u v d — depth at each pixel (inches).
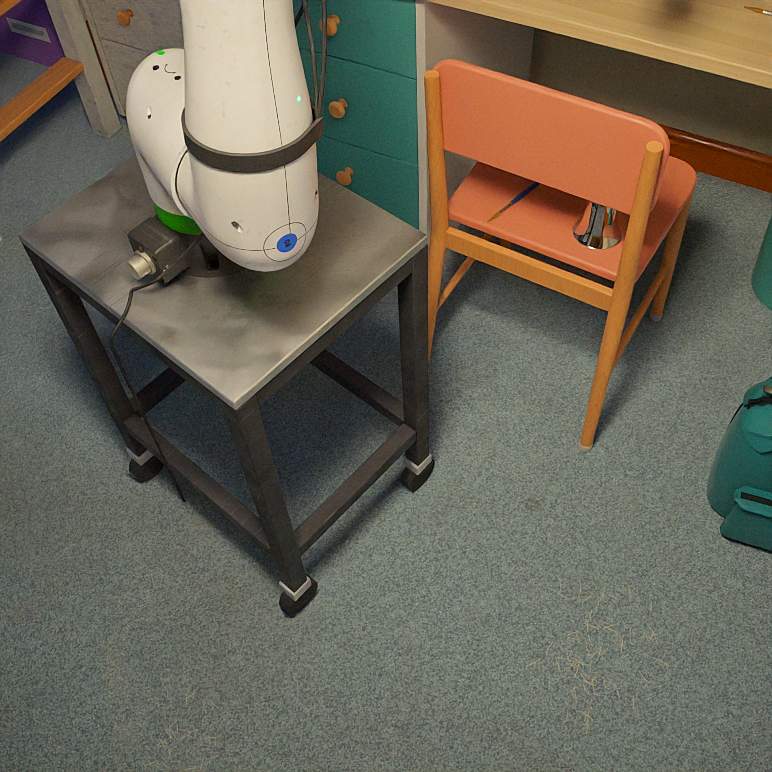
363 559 61.83
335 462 66.59
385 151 68.47
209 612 60.00
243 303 42.86
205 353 41.13
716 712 54.58
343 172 71.11
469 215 59.11
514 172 52.04
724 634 57.48
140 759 54.47
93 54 84.09
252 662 57.83
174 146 35.79
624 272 52.62
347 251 44.61
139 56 81.70
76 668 58.06
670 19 51.28
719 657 56.60
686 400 68.46
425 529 62.98
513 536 62.35
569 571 60.60
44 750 55.00
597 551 61.38
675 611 58.56
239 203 32.87
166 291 43.56
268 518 48.58
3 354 74.27
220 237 34.69
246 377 40.20
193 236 42.30
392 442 57.86
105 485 66.27
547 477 65.02
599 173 48.74
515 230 58.09
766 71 48.01
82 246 45.71
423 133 65.05
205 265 43.66
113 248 45.51
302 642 58.49
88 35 82.60
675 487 64.04
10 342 75.02
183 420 69.46
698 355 70.97
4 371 73.18
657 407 68.20
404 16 58.17
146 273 42.54
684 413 67.77
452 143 52.99
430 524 63.19
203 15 27.80
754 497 56.93
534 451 66.38
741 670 56.04
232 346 41.31
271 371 40.43
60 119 93.04
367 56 62.24
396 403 59.67
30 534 64.09
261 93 29.81
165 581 61.48
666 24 50.99
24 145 90.75
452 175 73.63
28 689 57.34
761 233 78.67
